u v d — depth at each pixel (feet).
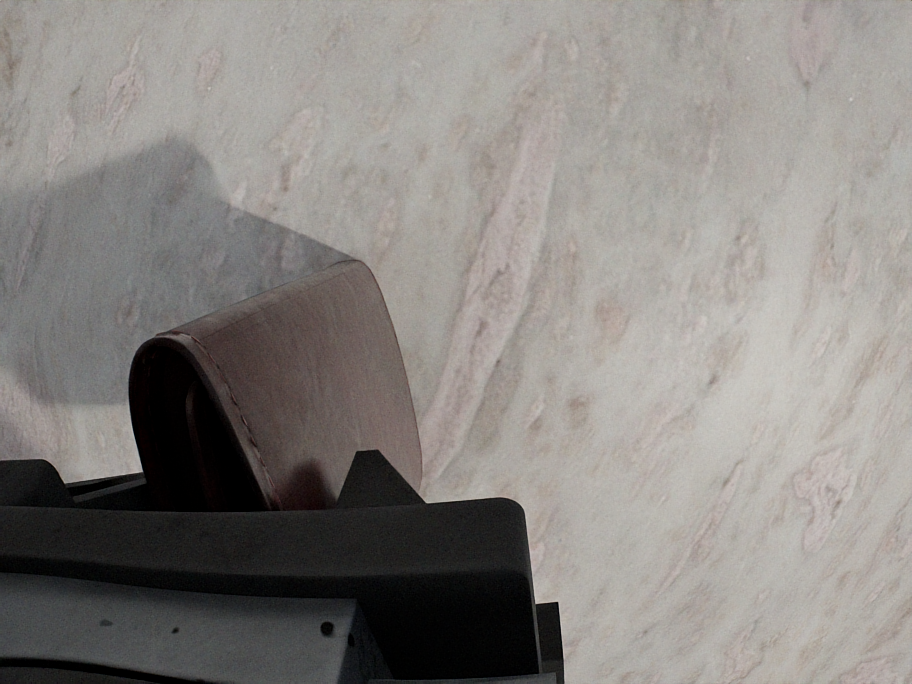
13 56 0.506
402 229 0.540
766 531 0.601
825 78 0.470
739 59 0.475
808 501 0.589
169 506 0.235
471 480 0.600
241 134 0.523
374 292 0.525
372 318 0.486
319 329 0.350
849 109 0.475
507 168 0.520
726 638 0.645
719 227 0.521
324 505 0.281
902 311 0.525
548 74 0.495
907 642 0.641
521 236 0.536
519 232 0.535
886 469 0.574
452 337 0.563
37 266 0.569
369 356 0.443
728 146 0.500
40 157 0.535
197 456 0.218
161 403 0.237
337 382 0.353
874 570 0.612
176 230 0.551
